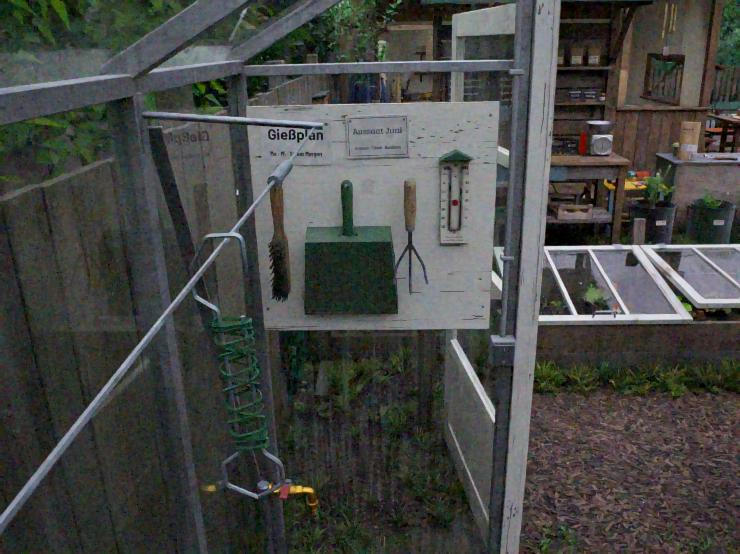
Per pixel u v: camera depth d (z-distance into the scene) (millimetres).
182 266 1627
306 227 1590
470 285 1630
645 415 3153
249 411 2377
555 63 1442
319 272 1575
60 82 679
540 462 2831
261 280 1643
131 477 1280
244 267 400
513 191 1544
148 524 1374
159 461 1456
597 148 5316
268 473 1880
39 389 952
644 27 8669
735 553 2276
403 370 3601
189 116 867
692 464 2777
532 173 1528
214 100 3000
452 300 1646
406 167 1530
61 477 1010
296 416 3236
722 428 3023
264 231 1597
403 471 2767
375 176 1540
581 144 5461
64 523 1015
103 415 1160
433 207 1562
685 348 3412
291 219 1584
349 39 5366
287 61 4860
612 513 2506
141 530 1325
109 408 1186
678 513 2492
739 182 5642
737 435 2965
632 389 3384
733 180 5637
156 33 819
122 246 1264
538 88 1459
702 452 2853
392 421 3075
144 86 885
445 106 1477
